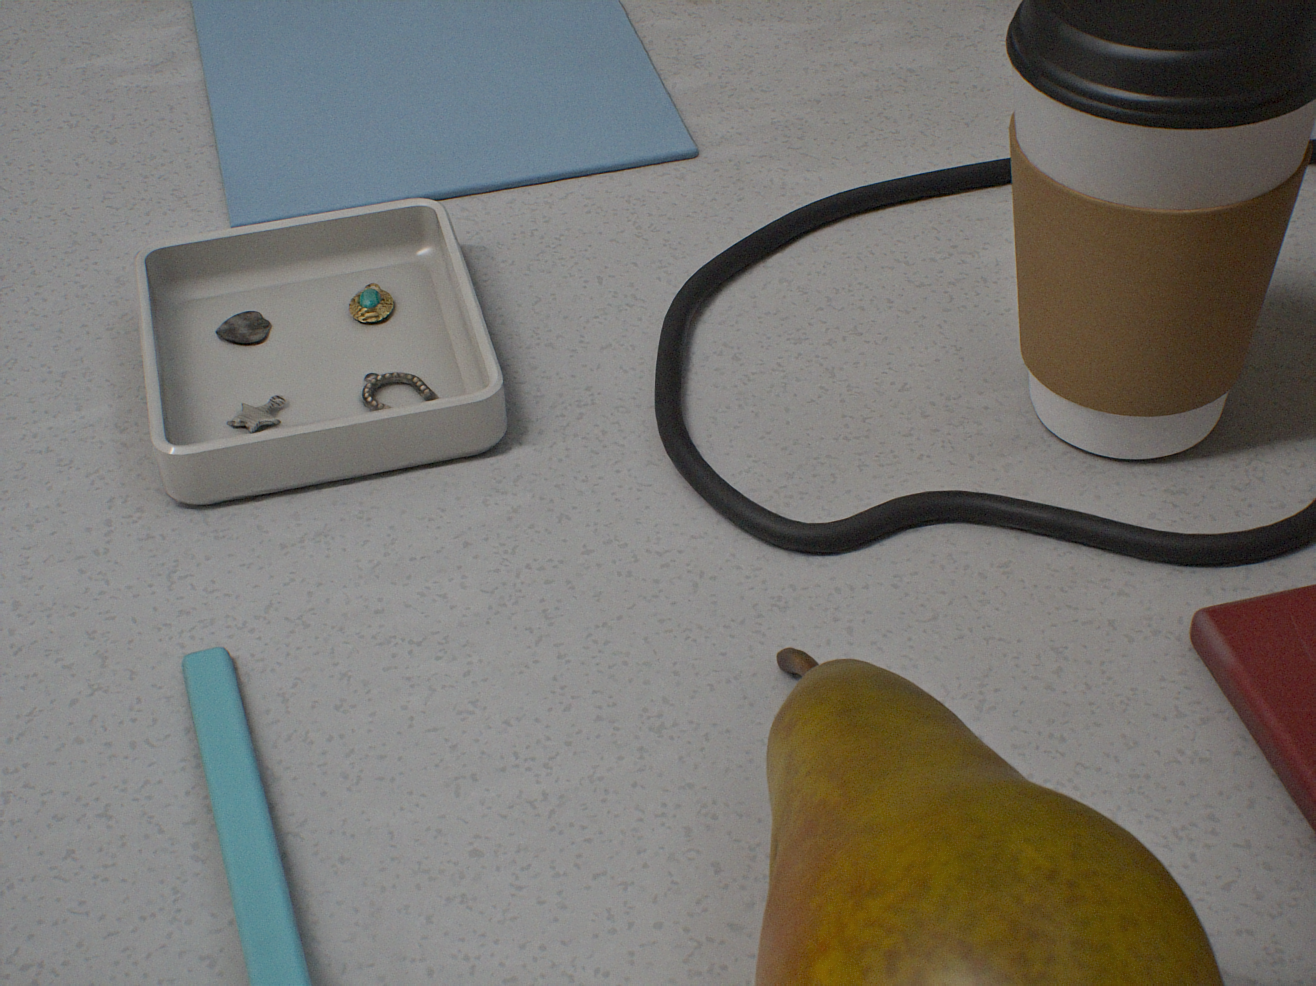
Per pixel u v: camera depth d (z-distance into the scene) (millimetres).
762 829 399
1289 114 415
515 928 384
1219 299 443
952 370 509
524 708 427
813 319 527
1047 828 302
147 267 532
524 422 500
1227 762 407
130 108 626
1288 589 444
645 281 544
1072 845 299
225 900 392
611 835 400
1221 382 464
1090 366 459
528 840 400
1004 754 412
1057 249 444
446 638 444
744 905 386
